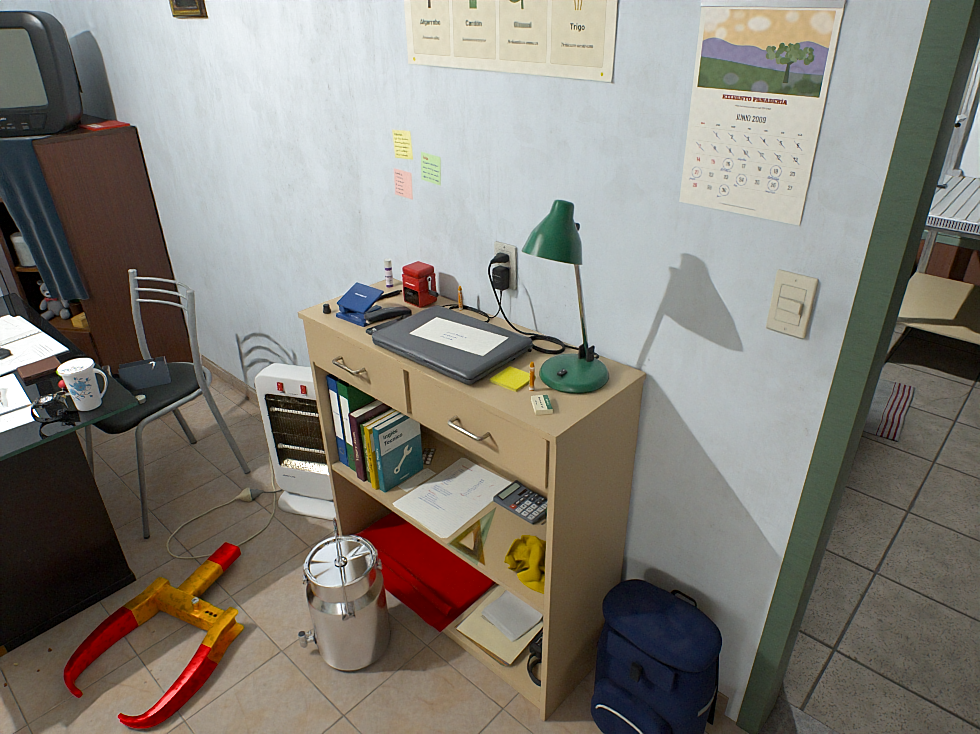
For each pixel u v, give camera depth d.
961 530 2.388
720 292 1.345
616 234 1.464
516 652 1.891
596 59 1.337
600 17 1.296
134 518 2.519
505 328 1.746
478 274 1.817
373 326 1.770
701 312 1.392
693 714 1.564
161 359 2.482
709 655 1.492
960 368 3.416
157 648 2.007
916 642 1.979
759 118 1.164
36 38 2.640
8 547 1.900
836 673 1.896
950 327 3.309
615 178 1.413
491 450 1.486
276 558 2.332
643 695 1.615
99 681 1.907
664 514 1.676
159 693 1.874
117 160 2.999
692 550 1.656
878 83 1.024
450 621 2.012
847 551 2.313
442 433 1.615
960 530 2.388
